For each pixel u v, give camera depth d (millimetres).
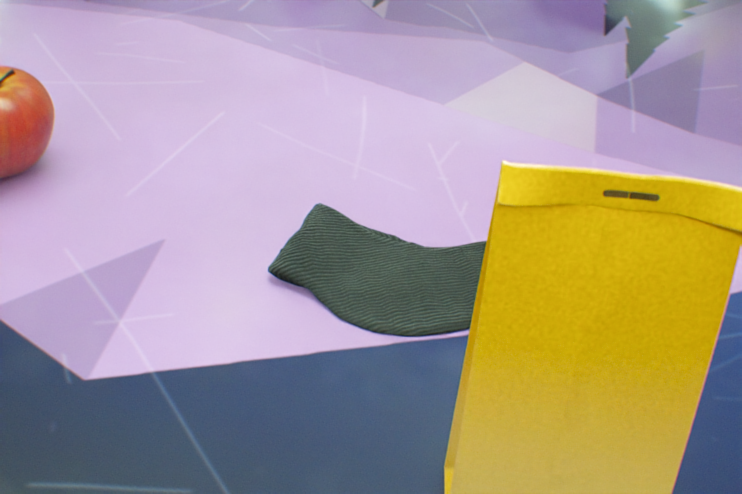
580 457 593
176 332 710
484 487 605
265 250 770
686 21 1032
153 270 748
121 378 680
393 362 707
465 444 590
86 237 765
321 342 714
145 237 770
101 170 816
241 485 632
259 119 875
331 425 667
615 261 534
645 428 582
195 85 900
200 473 636
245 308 730
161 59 922
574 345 557
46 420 654
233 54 936
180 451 645
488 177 846
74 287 731
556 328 552
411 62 948
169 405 668
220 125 866
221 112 877
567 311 547
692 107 934
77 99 875
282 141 858
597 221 527
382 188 827
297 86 910
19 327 703
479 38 983
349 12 997
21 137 767
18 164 780
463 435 587
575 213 526
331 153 852
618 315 548
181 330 712
